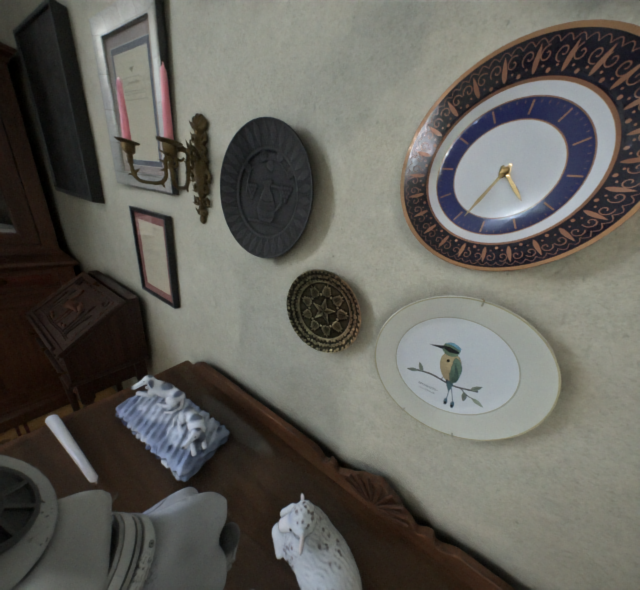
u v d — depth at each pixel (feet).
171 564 0.465
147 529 0.468
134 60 1.895
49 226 4.084
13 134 3.482
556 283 0.891
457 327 1.073
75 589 0.324
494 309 0.935
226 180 1.598
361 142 1.141
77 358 2.627
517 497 1.167
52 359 2.935
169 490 1.473
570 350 0.918
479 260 0.904
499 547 1.285
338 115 1.167
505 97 0.784
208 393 2.255
